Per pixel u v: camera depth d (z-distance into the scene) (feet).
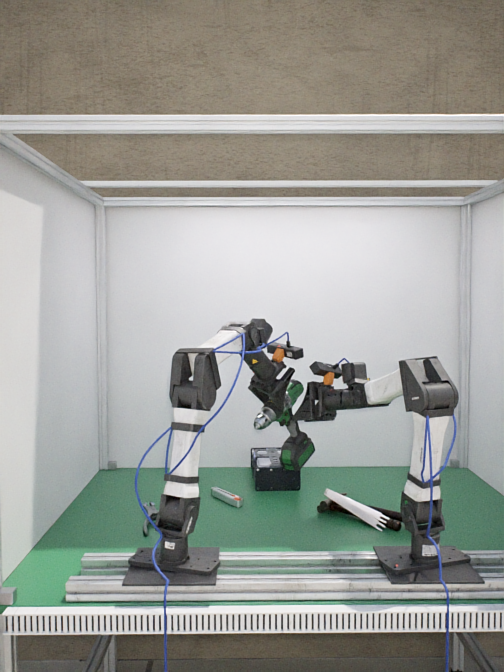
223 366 7.938
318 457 8.015
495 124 4.267
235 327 5.292
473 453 7.734
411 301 7.913
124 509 6.425
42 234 5.726
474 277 7.681
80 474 7.002
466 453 7.929
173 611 4.354
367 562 4.891
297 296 7.896
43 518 5.728
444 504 6.552
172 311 7.893
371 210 7.844
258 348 5.235
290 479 7.021
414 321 7.927
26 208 5.312
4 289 4.824
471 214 7.760
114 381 7.937
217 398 7.960
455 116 4.259
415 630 4.355
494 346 7.067
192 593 4.478
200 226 7.836
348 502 6.158
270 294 7.892
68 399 6.542
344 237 7.860
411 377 4.607
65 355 6.439
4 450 4.813
